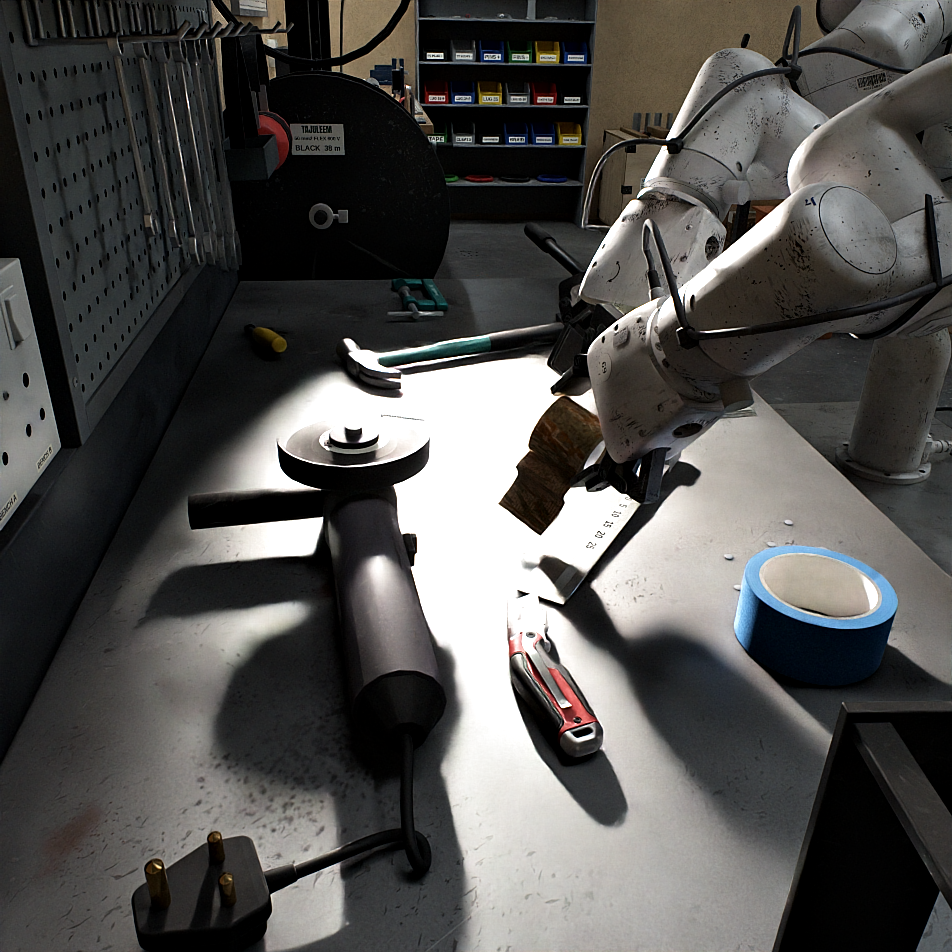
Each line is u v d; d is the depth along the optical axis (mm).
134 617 643
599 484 680
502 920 430
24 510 585
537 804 495
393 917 431
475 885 448
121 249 803
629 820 486
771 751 535
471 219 6256
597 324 675
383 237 1563
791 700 576
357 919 429
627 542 750
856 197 465
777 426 977
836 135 503
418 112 3762
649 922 431
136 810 486
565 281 784
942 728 307
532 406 1015
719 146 706
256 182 1497
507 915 433
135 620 640
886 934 360
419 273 1601
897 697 581
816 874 341
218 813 485
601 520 769
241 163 1053
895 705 306
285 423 959
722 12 5810
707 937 424
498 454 900
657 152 5427
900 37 789
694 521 784
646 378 589
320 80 1434
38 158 611
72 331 667
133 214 847
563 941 421
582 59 5559
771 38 5918
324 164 1495
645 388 591
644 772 518
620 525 762
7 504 501
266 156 1061
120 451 782
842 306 459
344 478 672
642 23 5787
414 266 1594
